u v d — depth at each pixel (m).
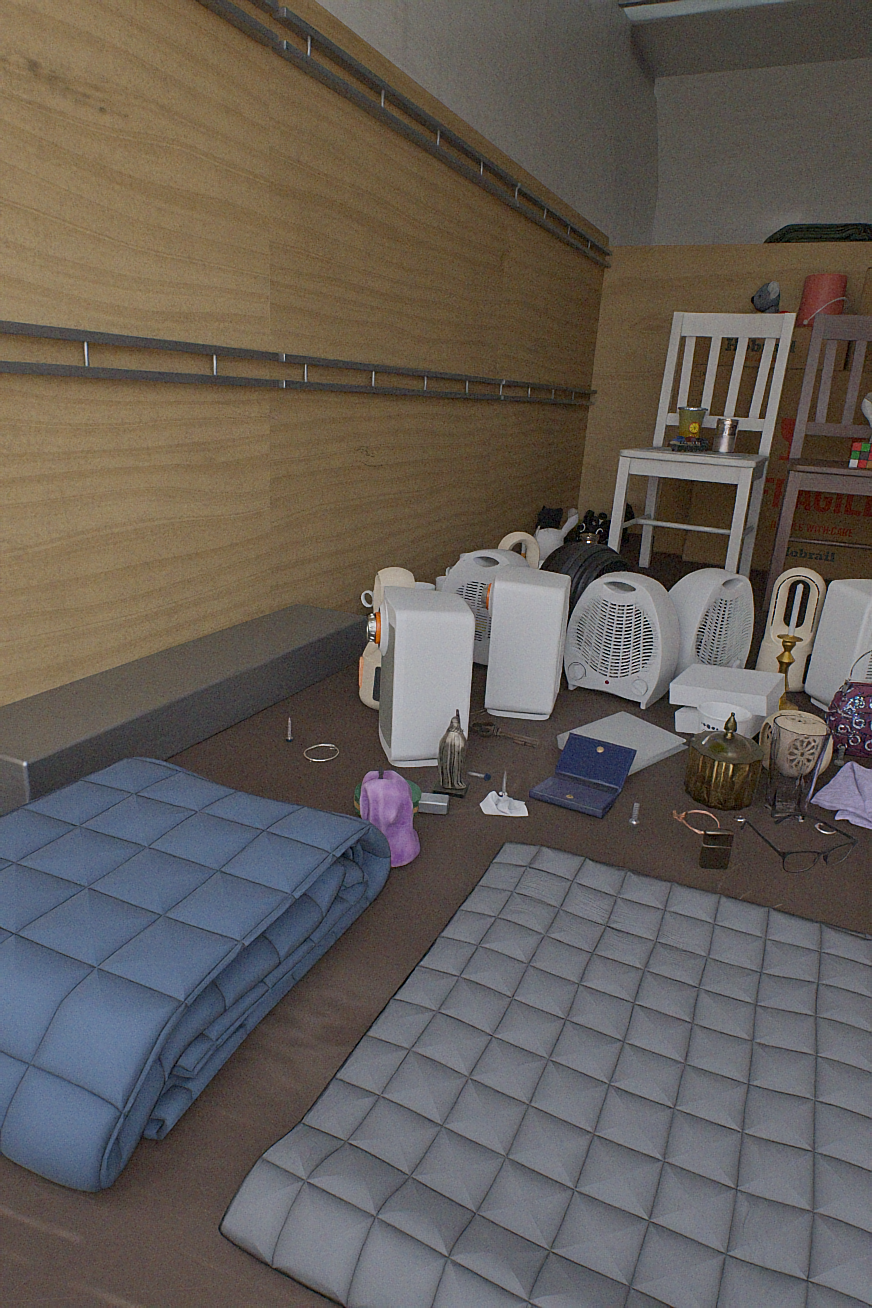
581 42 2.989
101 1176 0.592
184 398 1.490
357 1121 0.672
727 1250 0.587
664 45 3.672
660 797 1.307
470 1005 0.806
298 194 1.679
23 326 1.142
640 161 4.042
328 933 0.864
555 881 1.008
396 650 1.282
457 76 2.200
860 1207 0.610
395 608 1.281
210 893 0.801
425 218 2.173
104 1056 0.622
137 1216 0.606
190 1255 0.581
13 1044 0.644
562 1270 0.560
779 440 3.096
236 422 1.632
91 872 0.823
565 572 1.843
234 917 0.765
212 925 0.752
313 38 1.594
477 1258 0.549
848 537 3.079
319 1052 0.765
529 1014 0.802
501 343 2.805
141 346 1.340
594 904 0.976
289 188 1.650
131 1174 0.638
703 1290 0.559
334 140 1.755
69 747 1.140
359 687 1.709
